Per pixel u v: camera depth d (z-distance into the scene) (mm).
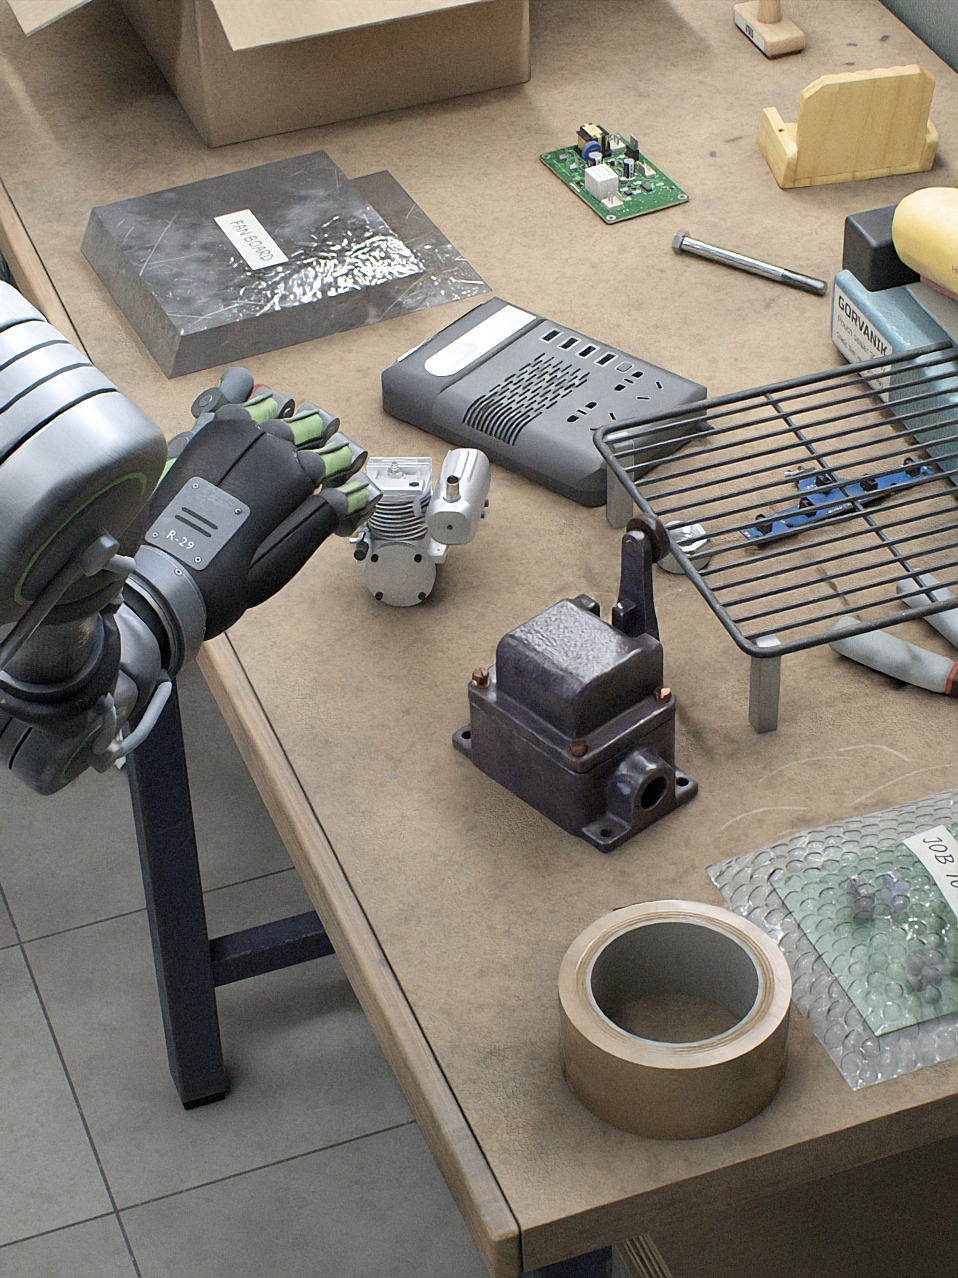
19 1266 2324
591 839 1447
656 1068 1272
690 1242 1990
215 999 2377
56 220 1940
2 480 927
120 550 1043
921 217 1662
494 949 1398
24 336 950
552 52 2100
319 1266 2314
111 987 2561
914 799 1470
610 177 1923
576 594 1609
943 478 1682
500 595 1611
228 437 1346
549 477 1676
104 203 1955
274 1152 2407
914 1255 1975
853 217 1734
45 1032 2521
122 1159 2407
